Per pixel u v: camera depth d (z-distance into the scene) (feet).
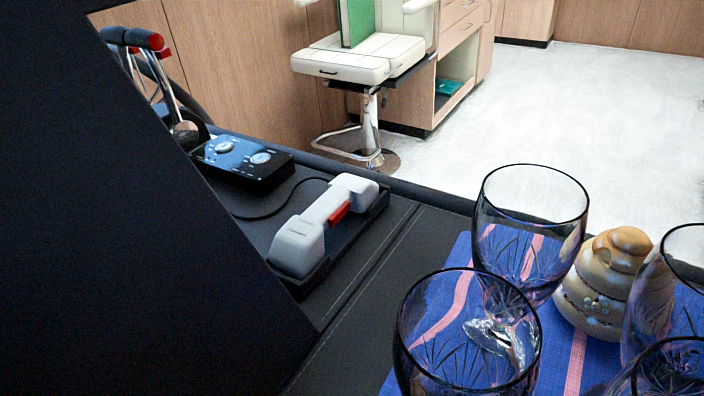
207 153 2.237
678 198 6.212
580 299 1.260
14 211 0.524
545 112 8.729
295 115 7.388
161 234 0.733
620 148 7.427
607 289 1.198
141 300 0.734
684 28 10.424
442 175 7.156
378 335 1.372
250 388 1.116
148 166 0.674
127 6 4.413
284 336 1.194
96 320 0.667
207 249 0.840
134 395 0.777
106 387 0.718
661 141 7.517
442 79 9.526
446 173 7.196
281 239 1.534
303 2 6.095
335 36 6.596
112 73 0.583
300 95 7.352
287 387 1.249
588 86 9.619
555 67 10.676
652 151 7.277
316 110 7.881
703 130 7.721
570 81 9.912
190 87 5.383
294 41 6.829
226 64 5.777
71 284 0.615
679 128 7.839
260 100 6.542
